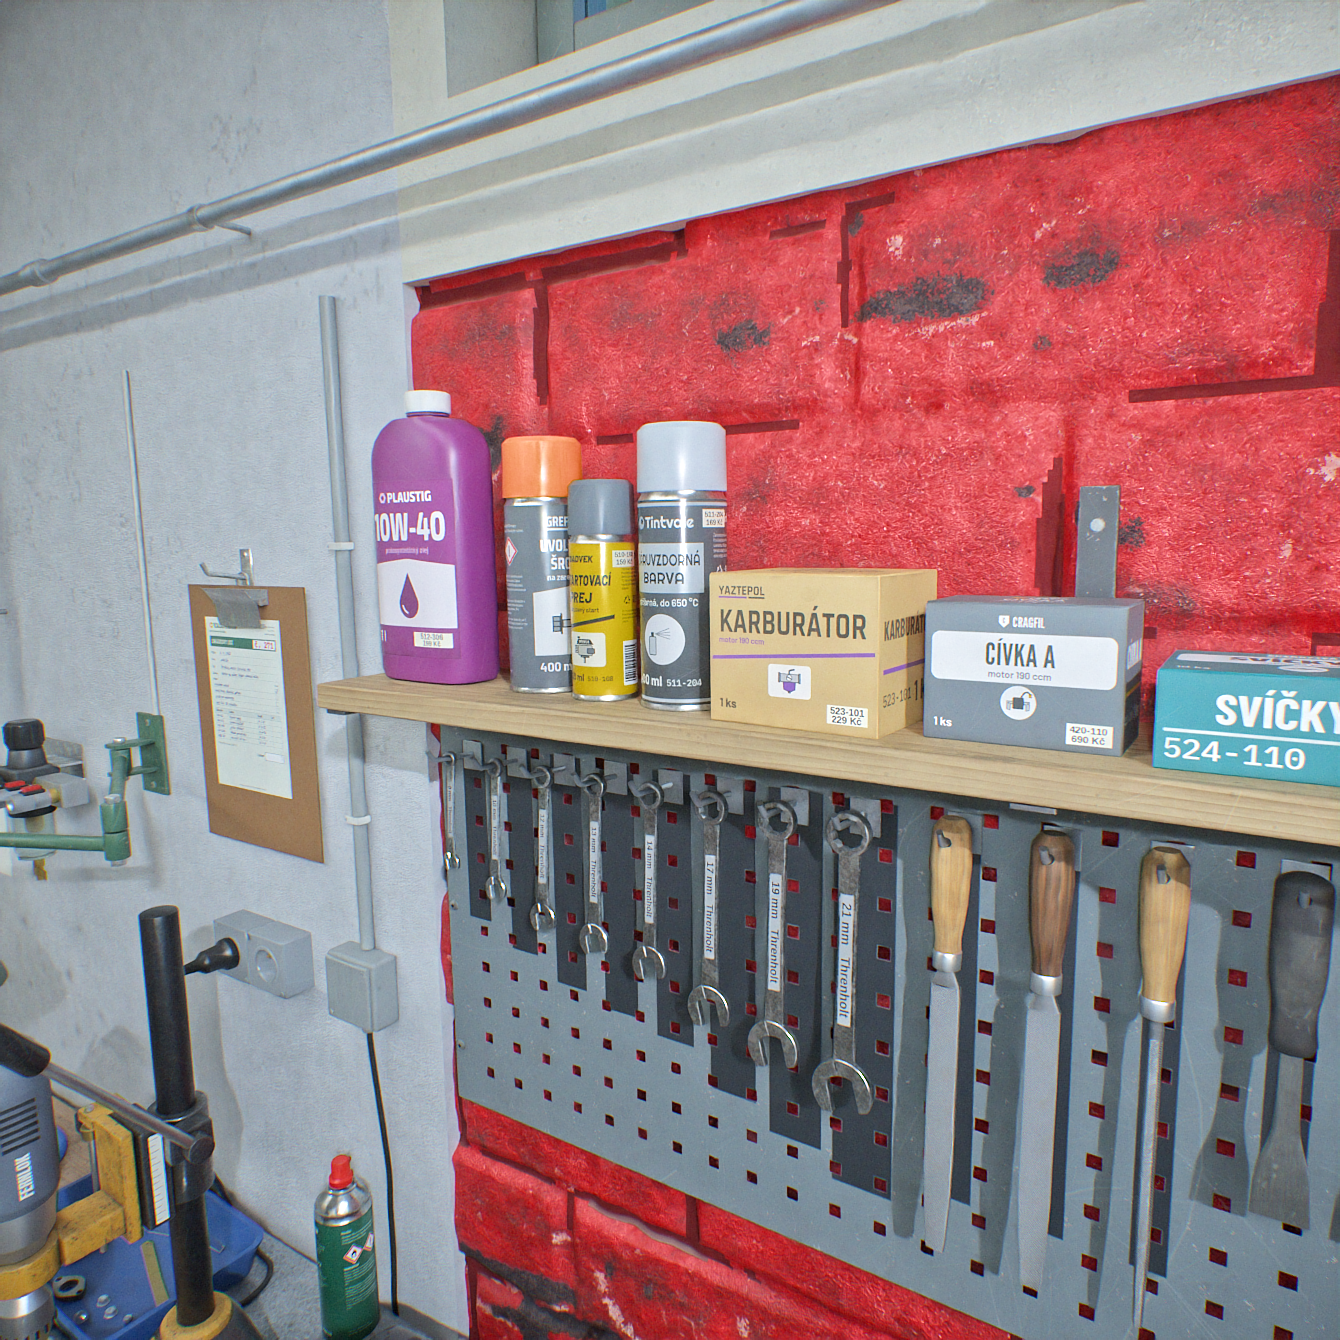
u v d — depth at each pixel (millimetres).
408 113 902
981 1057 687
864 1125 746
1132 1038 628
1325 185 544
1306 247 549
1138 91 577
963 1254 714
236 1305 1015
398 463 799
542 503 734
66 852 1483
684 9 829
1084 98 593
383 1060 1107
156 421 1198
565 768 867
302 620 1072
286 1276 1186
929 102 643
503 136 844
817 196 703
